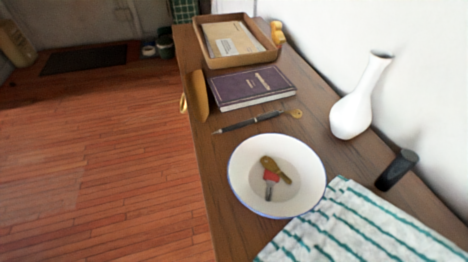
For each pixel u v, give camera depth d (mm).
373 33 357
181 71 498
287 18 613
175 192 1153
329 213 254
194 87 454
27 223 1038
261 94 416
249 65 518
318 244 226
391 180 274
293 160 319
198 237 1000
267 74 465
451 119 273
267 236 254
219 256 240
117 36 2321
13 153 1322
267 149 329
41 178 1205
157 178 1210
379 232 235
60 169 1246
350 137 350
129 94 1730
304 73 496
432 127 297
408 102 323
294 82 471
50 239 990
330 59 472
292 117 395
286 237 243
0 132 1440
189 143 1386
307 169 303
